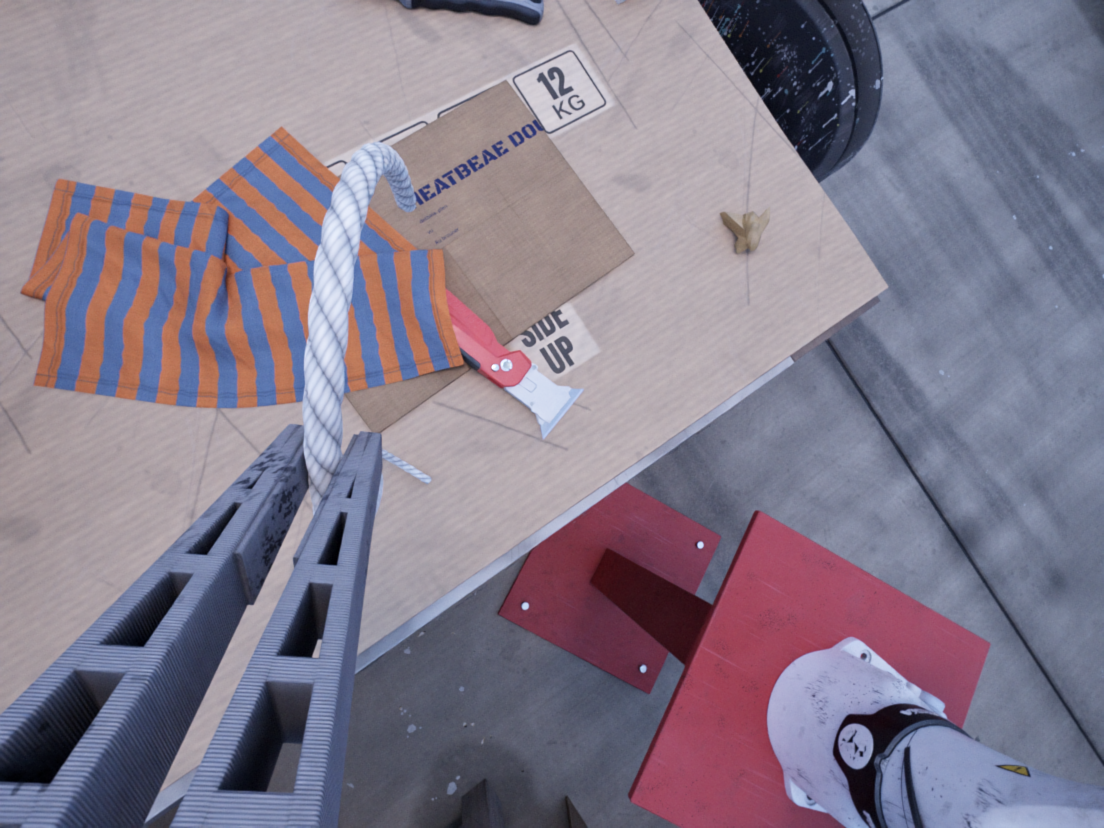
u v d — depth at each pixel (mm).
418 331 444
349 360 450
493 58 511
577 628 1334
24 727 50
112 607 61
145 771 56
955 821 383
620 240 506
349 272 87
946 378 1615
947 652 623
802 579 604
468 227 483
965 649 627
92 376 421
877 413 1566
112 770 51
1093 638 1592
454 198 484
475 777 1266
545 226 495
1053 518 1619
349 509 80
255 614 420
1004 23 1824
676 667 1376
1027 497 1612
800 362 1540
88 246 428
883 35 1731
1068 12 1879
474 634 1304
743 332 518
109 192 439
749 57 1154
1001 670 1529
